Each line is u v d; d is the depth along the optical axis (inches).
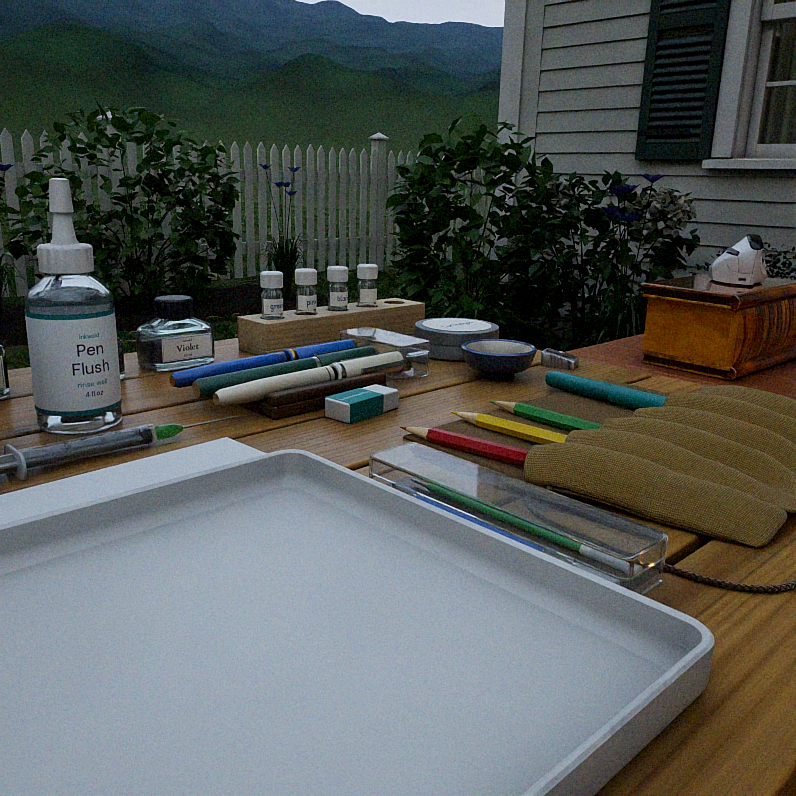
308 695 7.69
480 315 135.17
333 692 7.74
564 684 7.96
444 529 10.68
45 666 8.03
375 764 6.81
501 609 9.32
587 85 150.32
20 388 18.64
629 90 144.54
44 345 14.86
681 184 140.42
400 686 7.86
